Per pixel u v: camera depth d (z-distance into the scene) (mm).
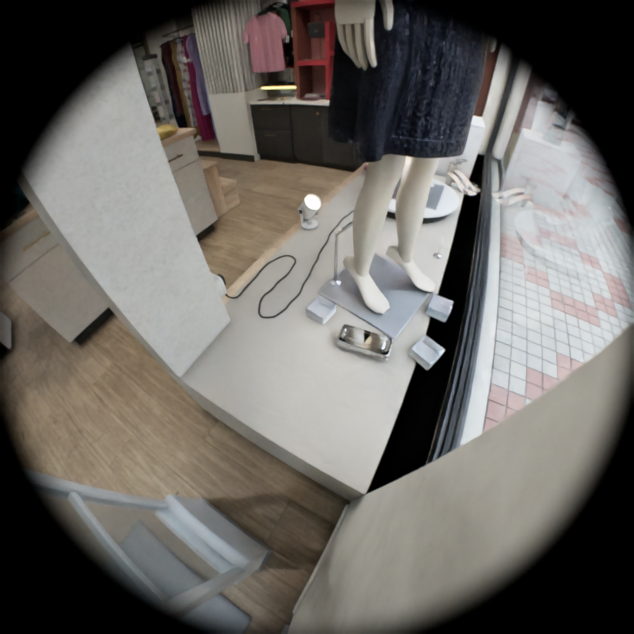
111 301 548
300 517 920
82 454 1050
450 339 889
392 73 392
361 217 756
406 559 165
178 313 733
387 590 162
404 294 1023
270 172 3027
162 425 1161
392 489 338
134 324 608
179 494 969
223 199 2322
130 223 510
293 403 769
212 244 2086
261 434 715
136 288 581
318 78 2637
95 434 1118
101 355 1424
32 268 1062
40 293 1136
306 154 2996
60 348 1463
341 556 462
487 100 1856
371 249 842
